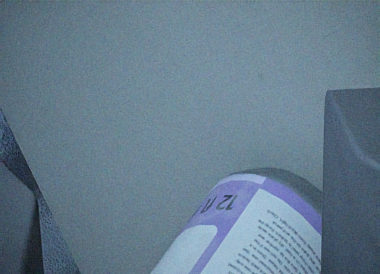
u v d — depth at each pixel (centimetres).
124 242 43.9
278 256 33.0
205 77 36.4
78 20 39.1
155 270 34.1
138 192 41.7
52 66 41.4
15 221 11.0
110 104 40.3
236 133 36.7
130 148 40.8
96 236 45.0
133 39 37.8
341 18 31.6
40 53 41.5
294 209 34.0
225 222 33.9
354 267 12.5
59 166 44.3
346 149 12.7
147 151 40.2
